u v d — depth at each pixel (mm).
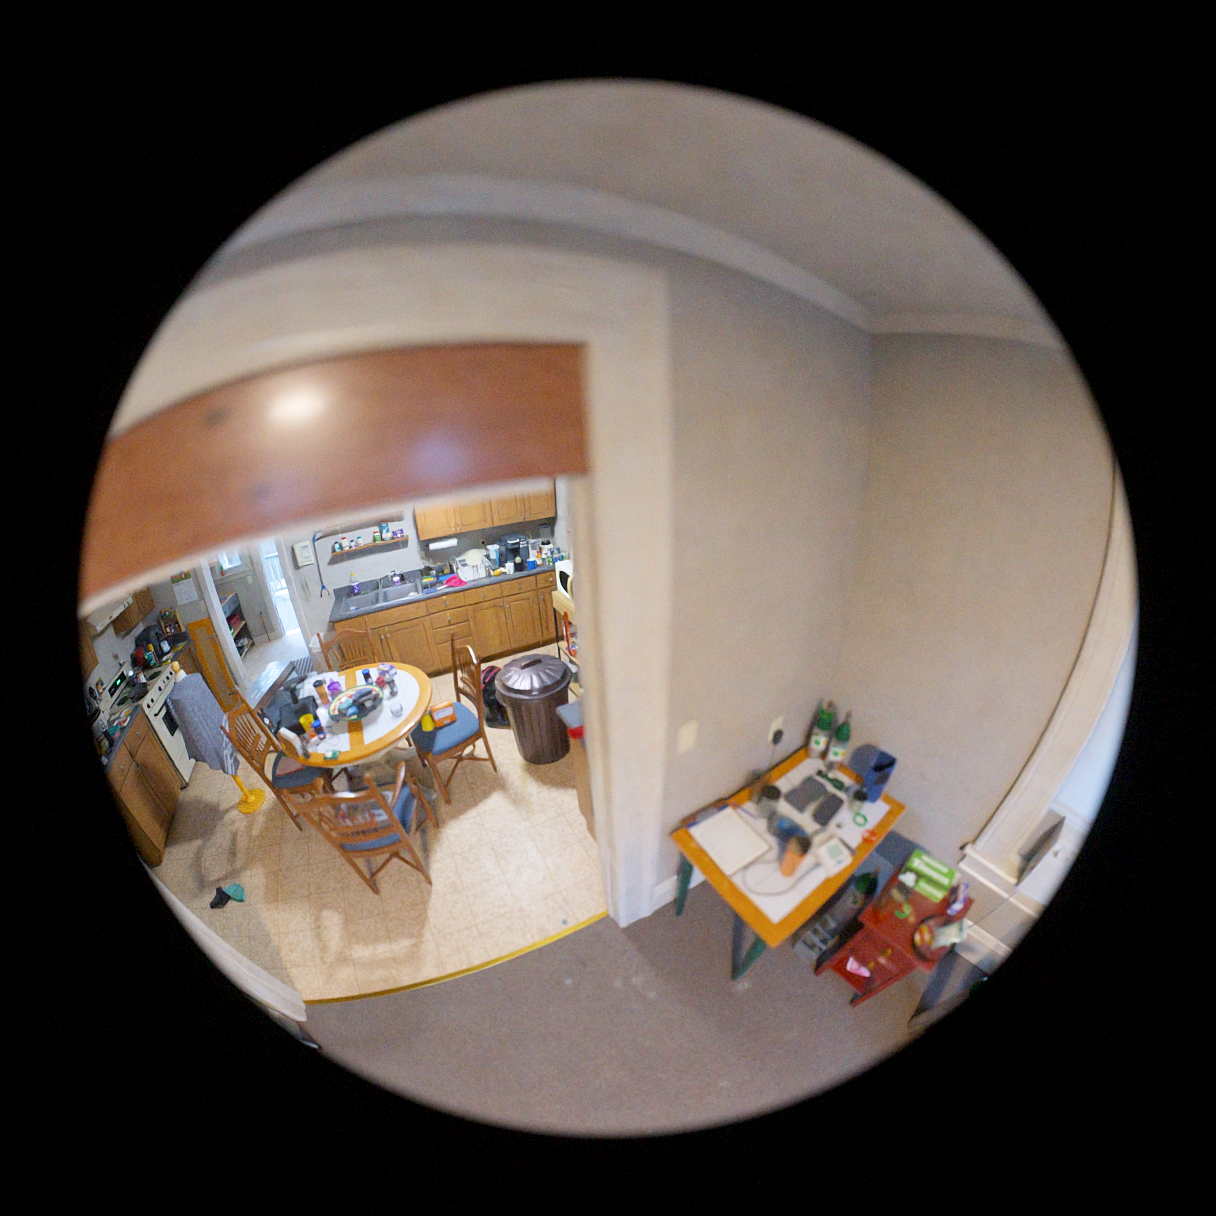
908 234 464
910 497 1237
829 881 1125
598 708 1113
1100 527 582
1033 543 843
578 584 995
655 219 620
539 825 2280
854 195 399
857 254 649
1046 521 780
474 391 657
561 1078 901
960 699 1187
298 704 1985
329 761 1745
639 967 1439
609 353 718
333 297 439
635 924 1661
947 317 823
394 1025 1024
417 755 2842
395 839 1649
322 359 500
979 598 1071
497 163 393
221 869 1529
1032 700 903
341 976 1195
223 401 425
